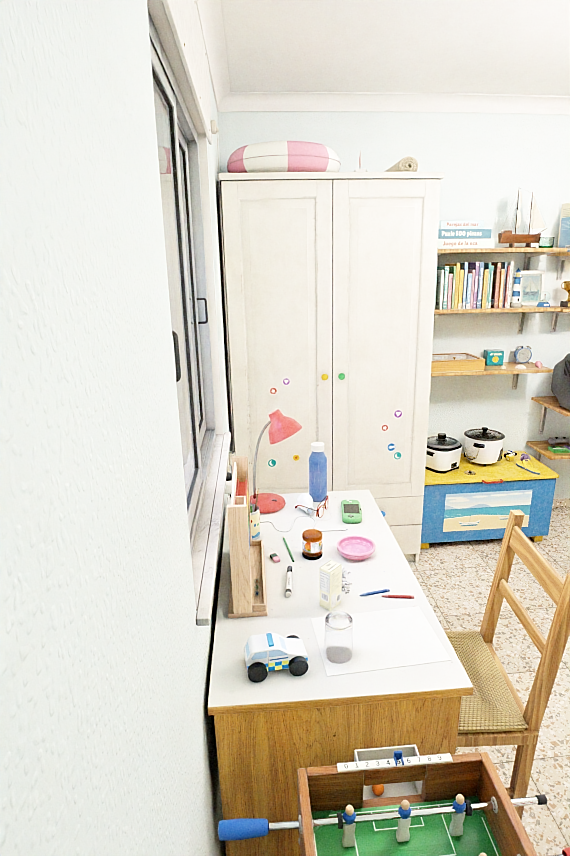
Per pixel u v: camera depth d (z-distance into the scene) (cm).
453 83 259.0
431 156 289.2
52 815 32.6
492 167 293.1
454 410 333.9
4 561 28.5
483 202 298.3
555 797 163.1
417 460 277.8
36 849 30.0
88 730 40.3
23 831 28.6
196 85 141.1
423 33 201.0
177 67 125.5
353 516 189.4
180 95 141.6
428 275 250.2
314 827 96.0
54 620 34.9
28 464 32.1
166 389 84.1
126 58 62.7
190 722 93.4
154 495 70.9
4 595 28.3
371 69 239.1
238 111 275.4
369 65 234.1
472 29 197.4
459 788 100.2
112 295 53.4
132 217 63.8
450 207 297.9
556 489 355.9
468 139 287.9
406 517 287.2
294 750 116.9
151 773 60.8
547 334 323.7
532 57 224.9
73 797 36.3
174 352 98.3
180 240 141.6
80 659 39.5
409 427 272.7
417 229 244.2
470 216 300.1
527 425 340.6
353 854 91.6
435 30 198.3
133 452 59.9
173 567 83.5
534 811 159.0
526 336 323.1
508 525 160.7
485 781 97.1
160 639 70.4
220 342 228.7
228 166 250.5
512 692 150.2
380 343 258.3
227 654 125.7
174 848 72.0
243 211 236.7
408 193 238.8
